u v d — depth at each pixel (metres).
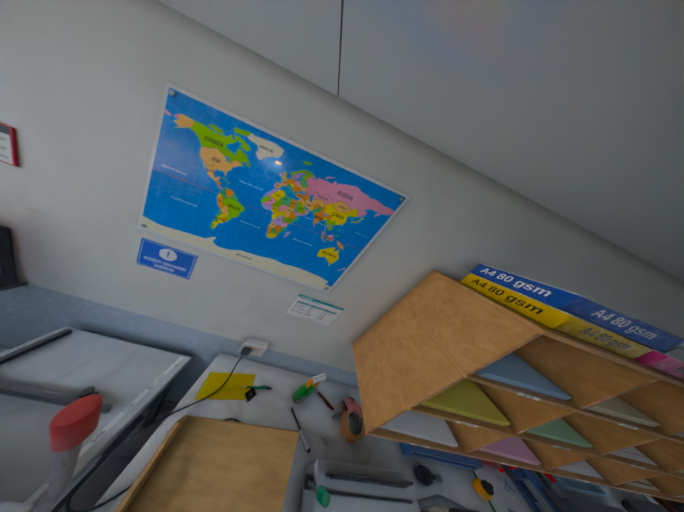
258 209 0.460
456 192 0.442
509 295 0.369
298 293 0.588
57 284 0.586
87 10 0.317
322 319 0.635
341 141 0.399
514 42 0.177
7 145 0.406
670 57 0.148
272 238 0.495
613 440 0.436
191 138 0.393
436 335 0.397
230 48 0.336
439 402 0.374
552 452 0.496
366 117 0.379
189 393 0.560
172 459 0.364
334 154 0.410
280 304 0.610
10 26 0.327
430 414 0.358
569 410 0.356
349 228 0.479
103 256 0.537
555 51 0.172
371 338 0.599
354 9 0.205
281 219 0.471
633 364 0.281
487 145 0.328
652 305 0.588
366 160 0.414
